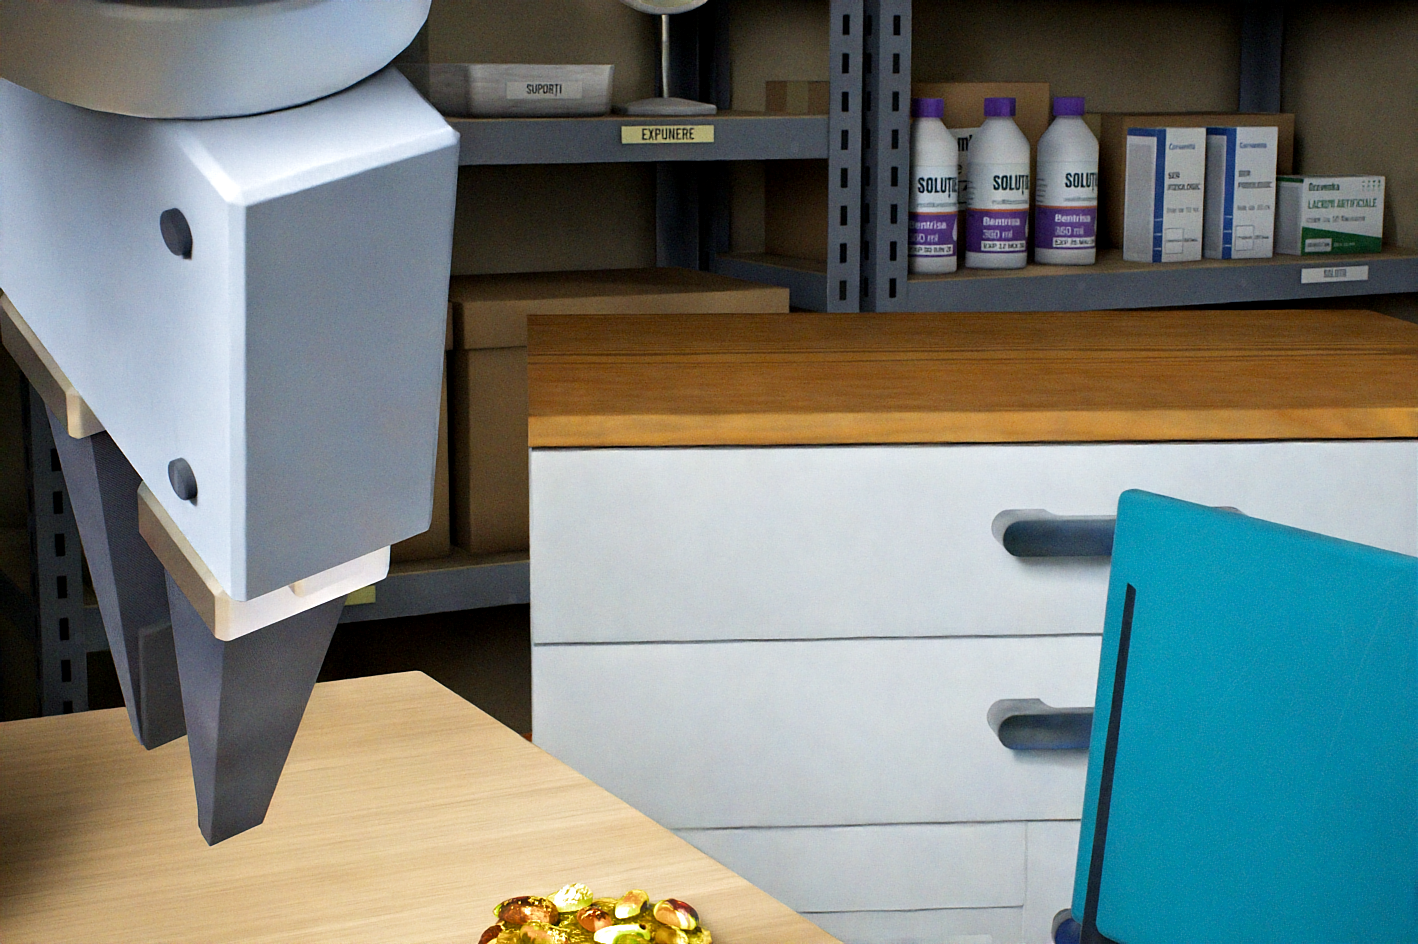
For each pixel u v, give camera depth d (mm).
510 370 2319
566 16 2686
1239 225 2740
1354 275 2748
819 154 2390
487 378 2310
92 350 350
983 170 2571
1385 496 1549
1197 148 2694
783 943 729
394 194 303
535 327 1984
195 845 817
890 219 2439
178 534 354
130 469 392
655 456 1500
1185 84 3113
